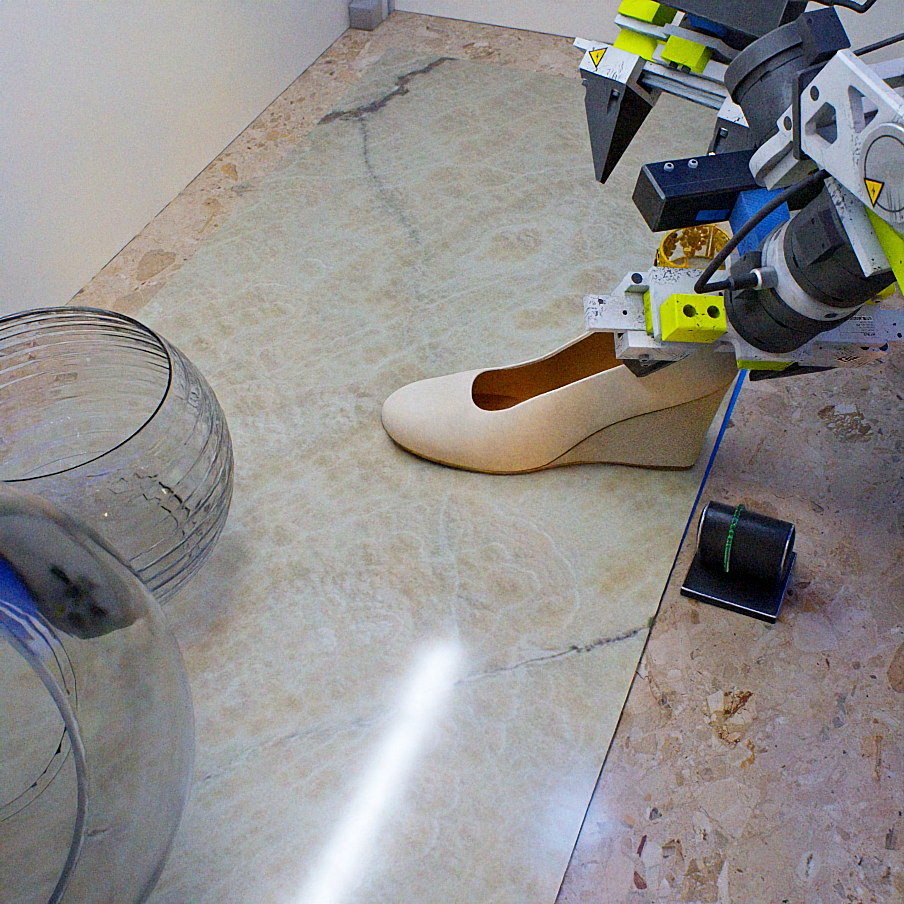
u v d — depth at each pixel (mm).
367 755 672
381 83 1237
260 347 932
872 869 622
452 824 641
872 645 723
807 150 552
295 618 742
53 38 887
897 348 922
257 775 664
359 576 765
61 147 926
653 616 738
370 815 646
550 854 628
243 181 1112
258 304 972
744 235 575
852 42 1201
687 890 615
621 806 650
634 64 785
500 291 979
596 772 662
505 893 613
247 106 1173
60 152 927
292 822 643
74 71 918
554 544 782
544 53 1285
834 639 727
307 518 802
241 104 1162
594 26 1292
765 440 852
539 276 992
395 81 1240
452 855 628
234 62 1131
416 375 905
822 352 699
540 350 924
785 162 588
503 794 653
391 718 689
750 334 664
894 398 881
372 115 1190
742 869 623
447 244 1028
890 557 772
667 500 808
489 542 784
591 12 1283
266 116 1198
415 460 840
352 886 617
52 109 905
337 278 995
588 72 809
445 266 1005
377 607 747
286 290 985
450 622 738
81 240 979
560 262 1006
